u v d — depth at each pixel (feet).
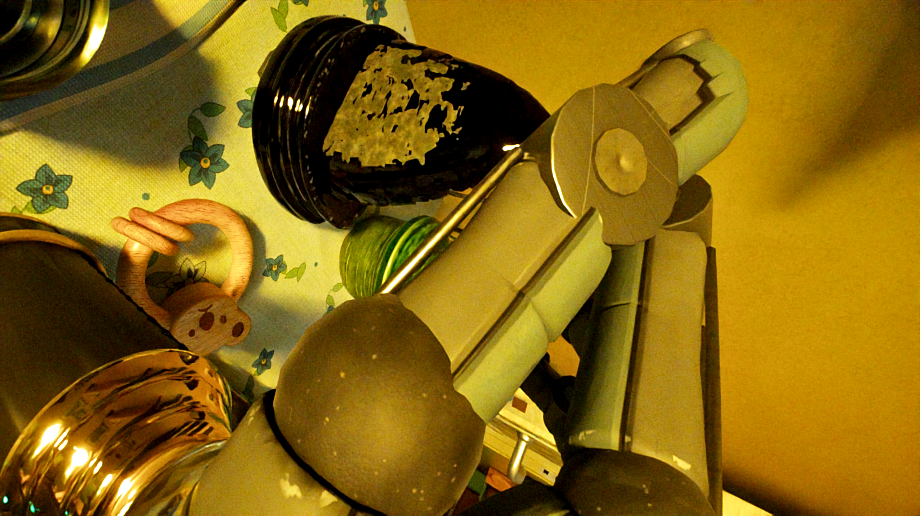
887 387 1.389
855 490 1.985
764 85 0.939
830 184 1.015
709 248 0.235
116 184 0.561
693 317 0.194
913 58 0.752
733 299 1.502
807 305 1.332
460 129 0.584
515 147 0.185
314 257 0.956
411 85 0.630
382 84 0.647
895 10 0.719
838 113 0.893
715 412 0.168
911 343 1.209
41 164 0.481
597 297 0.220
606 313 0.198
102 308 0.333
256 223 0.789
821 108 0.906
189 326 0.655
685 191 0.238
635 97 0.167
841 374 1.469
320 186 0.675
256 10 0.670
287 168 0.667
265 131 0.643
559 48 1.160
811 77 0.874
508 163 0.182
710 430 0.164
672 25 0.957
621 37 1.043
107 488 0.229
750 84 0.955
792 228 1.164
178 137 0.618
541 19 1.124
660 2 0.935
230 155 0.703
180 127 0.617
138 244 0.559
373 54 0.685
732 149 1.096
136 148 0.571
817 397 1.636
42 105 0.463
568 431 0.172
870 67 0.802
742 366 1.762
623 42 1.050
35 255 0.387
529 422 1.618
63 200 0.511
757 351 1.637
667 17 0.950
